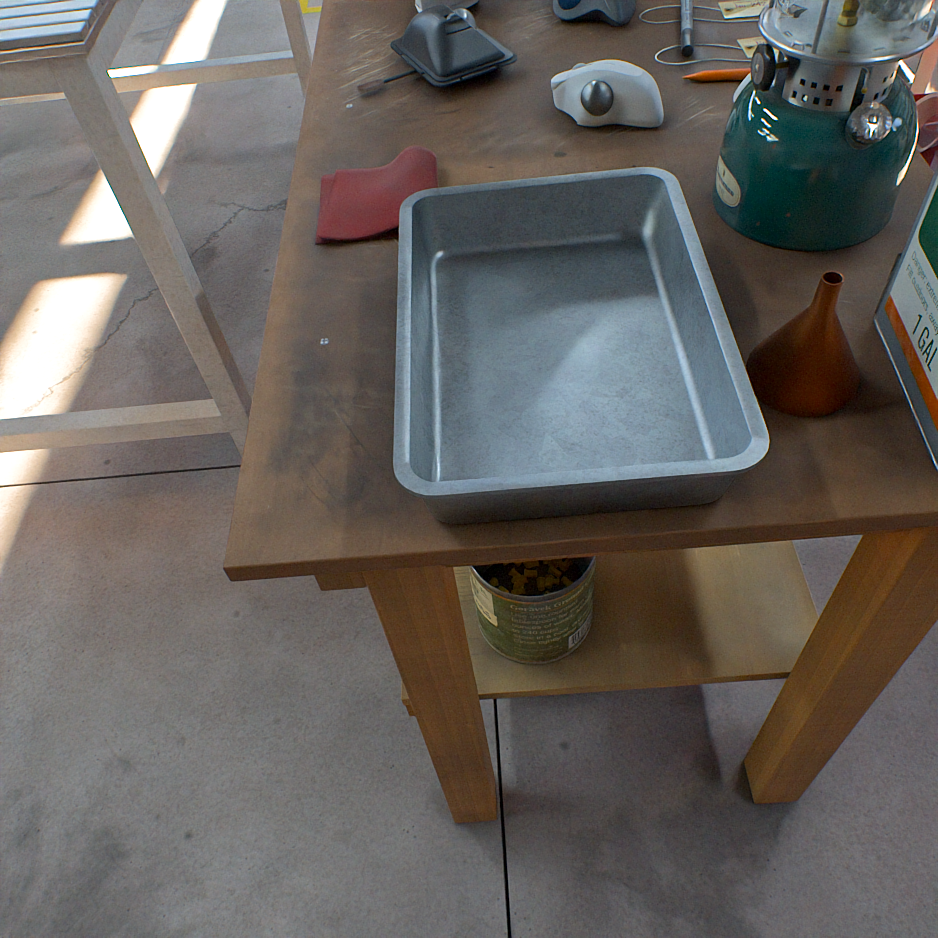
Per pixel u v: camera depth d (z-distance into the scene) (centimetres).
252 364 185.9
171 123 260.3
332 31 106.0
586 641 103.5
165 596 149.1
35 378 189.7
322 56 101.8
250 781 126.5
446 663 77.1
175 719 134.0
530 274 70.9
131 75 234.3
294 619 143.6
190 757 129.7
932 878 109.9
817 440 57.3
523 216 71.5
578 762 123.7
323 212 79.4
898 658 80.0
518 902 112.6
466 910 112.6
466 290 70.4
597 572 109.6
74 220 230.1
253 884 117.2
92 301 206.0
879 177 65.2
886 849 112.6
